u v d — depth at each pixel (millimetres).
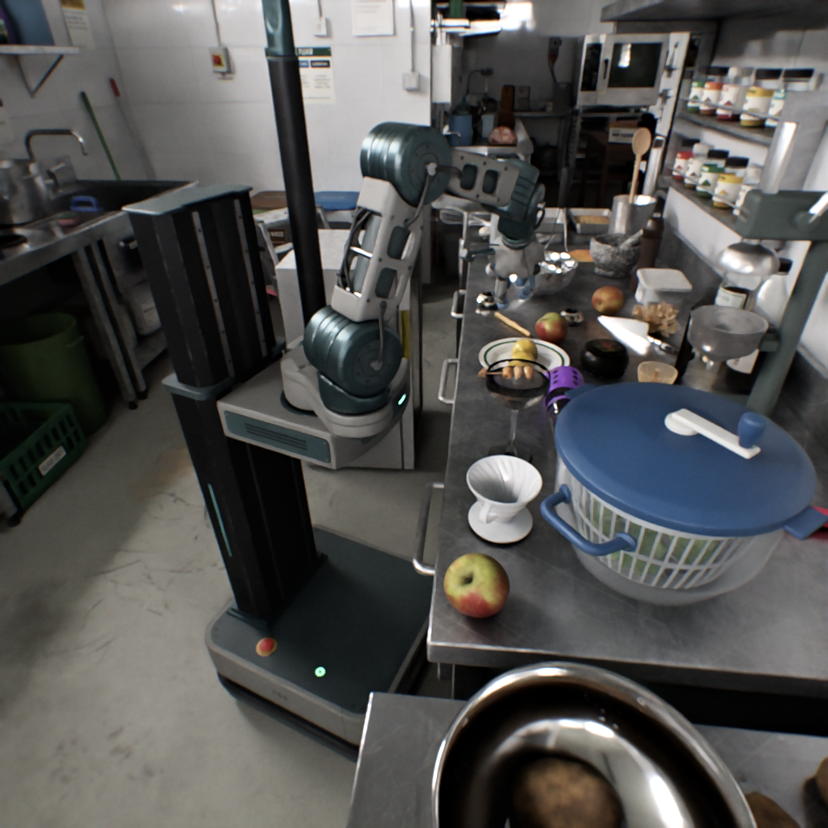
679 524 524
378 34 3201
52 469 2141
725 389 1061
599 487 566
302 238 1021
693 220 1553
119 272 2432
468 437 936
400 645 1285
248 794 1247
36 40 2564
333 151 3592
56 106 2964
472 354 1199
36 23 2542
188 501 2086
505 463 759
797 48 1070
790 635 609
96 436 2455
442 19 3760
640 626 621
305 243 1027
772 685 582
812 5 1028
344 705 1167
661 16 1322
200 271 900
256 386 1031
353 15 3164
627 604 647
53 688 1465
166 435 2457
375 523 1976
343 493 2115
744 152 1267
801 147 985
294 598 1401
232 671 1293
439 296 3862
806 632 612
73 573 1795
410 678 1284
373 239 725
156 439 2431
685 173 1507
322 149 3593
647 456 582
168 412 2618
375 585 1434
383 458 2189
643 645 601
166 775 1282
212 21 3270
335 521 1987
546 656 598
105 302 2432
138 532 1950
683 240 1574
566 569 692
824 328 942
